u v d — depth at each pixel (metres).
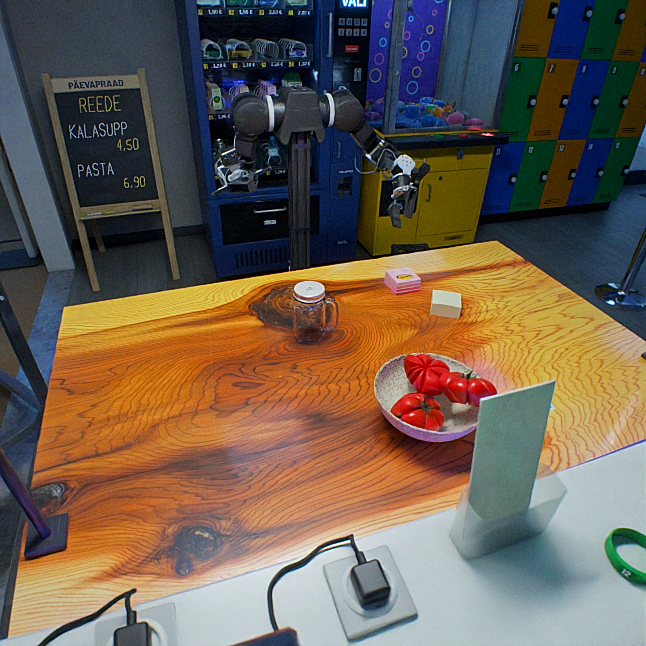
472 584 0.516
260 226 2.640
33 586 0.625
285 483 0.782
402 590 0.502
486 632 0.474
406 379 0.948
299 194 1.519
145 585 0.635
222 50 2.325
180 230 3.339
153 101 2.813
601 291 2.784
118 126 2.441
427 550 0.549
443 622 0.482
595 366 1.053
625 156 3.683
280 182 2.746
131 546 0.681
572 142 3.433
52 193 2.664
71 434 0.857
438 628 0.477
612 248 3.372
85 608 0.605
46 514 0.719
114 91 2.374
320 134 1.401
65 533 0.682
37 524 0.653
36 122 2.643
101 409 0.912
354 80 2.336
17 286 2.751
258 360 1.049
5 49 2.190
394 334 1.142
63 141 2.377
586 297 2.775
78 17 2.448
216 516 0.728
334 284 1.338
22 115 2.376
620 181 3.825
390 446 0.852
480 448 0.499
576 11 2.848
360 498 0.761
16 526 1.479
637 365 1.058
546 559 0.540
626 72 3.227
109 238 3.203
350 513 0.737
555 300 1.291
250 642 0.463
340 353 1.076
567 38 2.937
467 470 0.810
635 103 3.411
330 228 2.790
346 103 1.374
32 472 1.661
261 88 2.602
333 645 0.463
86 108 2.361
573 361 1.067
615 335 1.157
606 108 3.353
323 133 1.403
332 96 1.416
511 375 1.023
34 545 0.663
